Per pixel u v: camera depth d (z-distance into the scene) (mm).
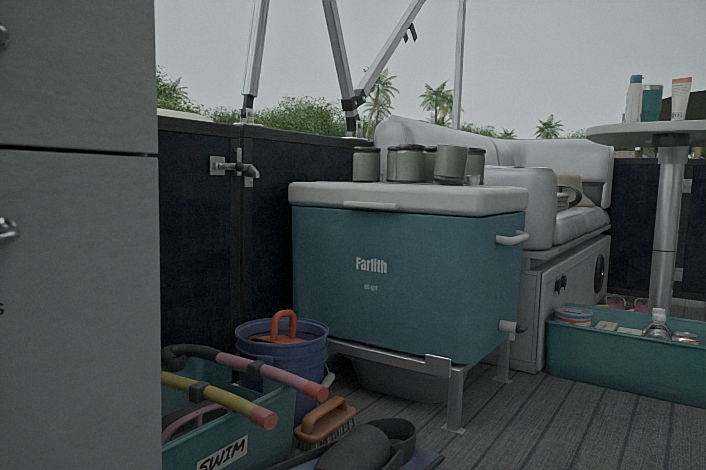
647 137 1529
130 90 491
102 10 463
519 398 1356
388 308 1236
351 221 1268
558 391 1408
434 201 1148
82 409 478
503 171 1531
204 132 1181
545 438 1151
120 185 490
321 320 1346
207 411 1034
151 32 505
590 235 2077
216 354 1085
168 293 1139
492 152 2345
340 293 1306
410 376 1297
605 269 2495
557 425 1213
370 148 1376
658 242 1651
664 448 1126
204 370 1170
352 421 1203
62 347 457
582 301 2018
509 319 1348
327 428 1091
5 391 423
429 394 1294
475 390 1398
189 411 1030
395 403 1304
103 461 500
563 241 1668
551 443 1130
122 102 485
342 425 1129
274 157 1387
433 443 1114
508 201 1242
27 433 440
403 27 1928
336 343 1316
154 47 508
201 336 1227
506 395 1372
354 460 892
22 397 434
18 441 434
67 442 469
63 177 446
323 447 958
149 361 532
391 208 1184
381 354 1249
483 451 1088
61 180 445
